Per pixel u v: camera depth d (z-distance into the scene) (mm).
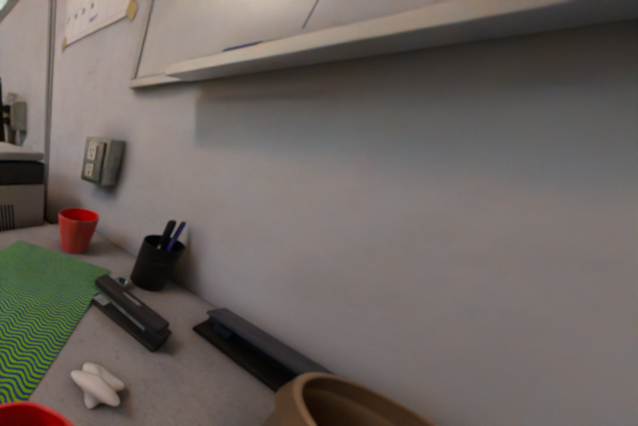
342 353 281
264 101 287
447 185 197
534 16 134
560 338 174
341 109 236
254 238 332
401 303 233
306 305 299
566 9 126
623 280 153
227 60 252
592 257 159
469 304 202
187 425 236
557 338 174
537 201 169
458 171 192
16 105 879
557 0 122
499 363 197
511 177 175
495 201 182
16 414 159
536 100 162
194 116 363
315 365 258
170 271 403
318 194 266
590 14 129
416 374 236
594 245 157
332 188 255
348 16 212
